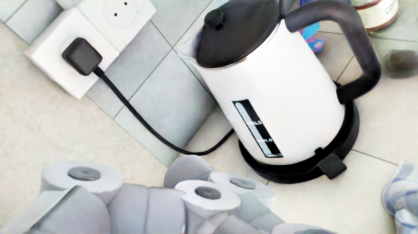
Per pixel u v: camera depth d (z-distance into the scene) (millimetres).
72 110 597
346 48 684
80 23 526
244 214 88
